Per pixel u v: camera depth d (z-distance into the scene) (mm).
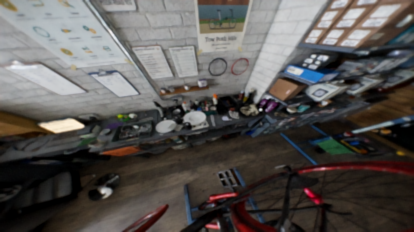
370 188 1262
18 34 524
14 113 898
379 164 354
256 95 1214
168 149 1770
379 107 1639
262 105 1228
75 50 629
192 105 1277
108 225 1099
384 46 504
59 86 786
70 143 1003
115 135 950
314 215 1102
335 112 1668
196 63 900
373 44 472
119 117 1108
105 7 512
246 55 951
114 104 1084
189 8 591
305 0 559
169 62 834
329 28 527
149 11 563
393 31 431
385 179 1328
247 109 1222
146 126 1044
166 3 552
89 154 1409
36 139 1057
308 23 578
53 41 573
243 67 1066
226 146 1774
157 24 617
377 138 1785
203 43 769
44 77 711
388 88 1376
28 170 1128
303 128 2018
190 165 1550
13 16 473
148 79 923
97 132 1068
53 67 679
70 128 1088
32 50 586
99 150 909
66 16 509
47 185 933
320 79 639
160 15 587
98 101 1002
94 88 876
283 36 723
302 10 584
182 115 1175
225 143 1821
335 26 506
